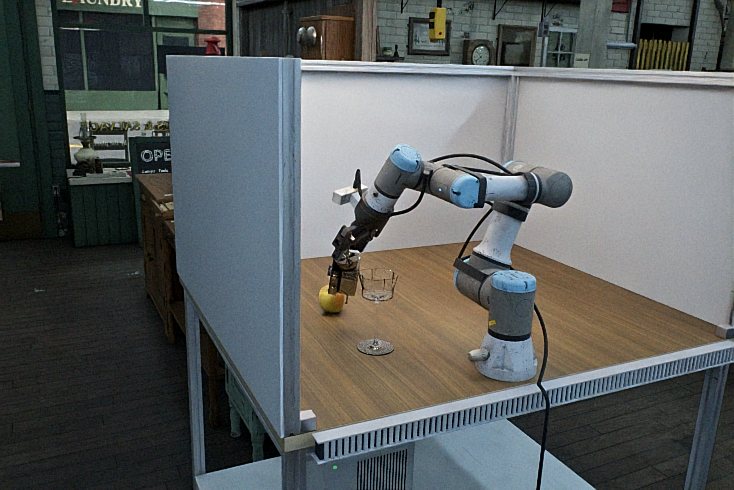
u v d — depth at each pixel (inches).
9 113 205.69
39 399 117.70
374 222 53.95
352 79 80.10
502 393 50.87
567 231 83.64
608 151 76.30
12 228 214.90
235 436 107.23
